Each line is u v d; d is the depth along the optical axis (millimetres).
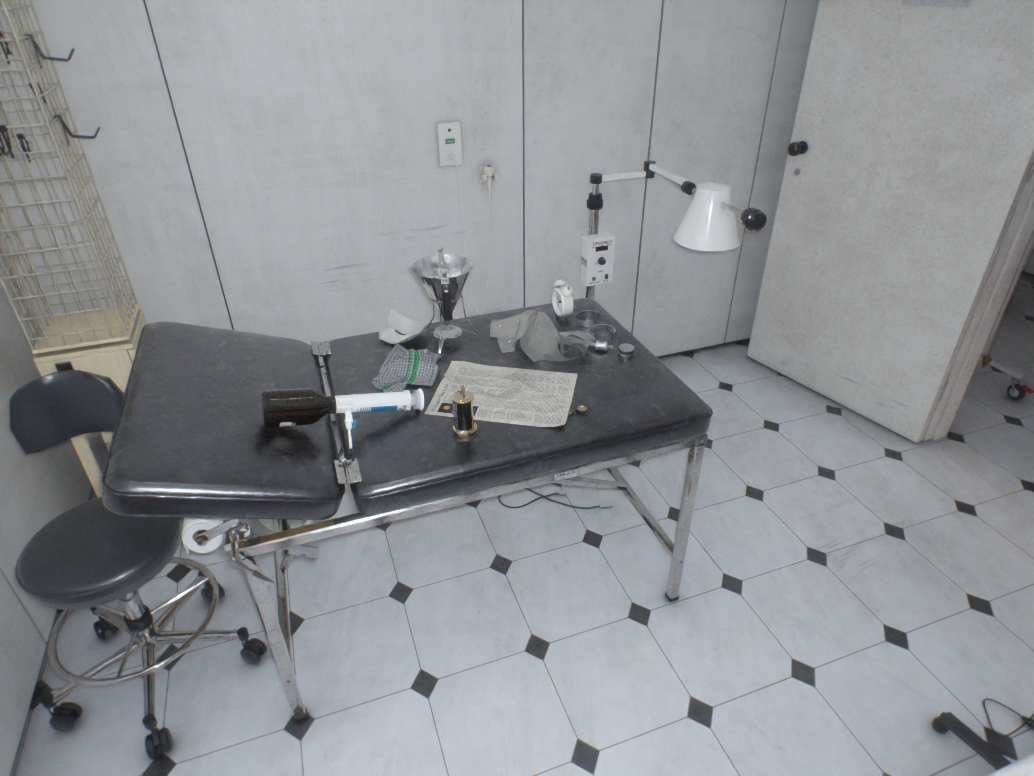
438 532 2296
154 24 1944
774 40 2648
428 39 2215
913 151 2367
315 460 1467
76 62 1926
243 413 1528
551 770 1614
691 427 1663
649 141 2696
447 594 2069
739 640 1922
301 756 1647
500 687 1801
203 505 1292
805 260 2866
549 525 2322
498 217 2623
